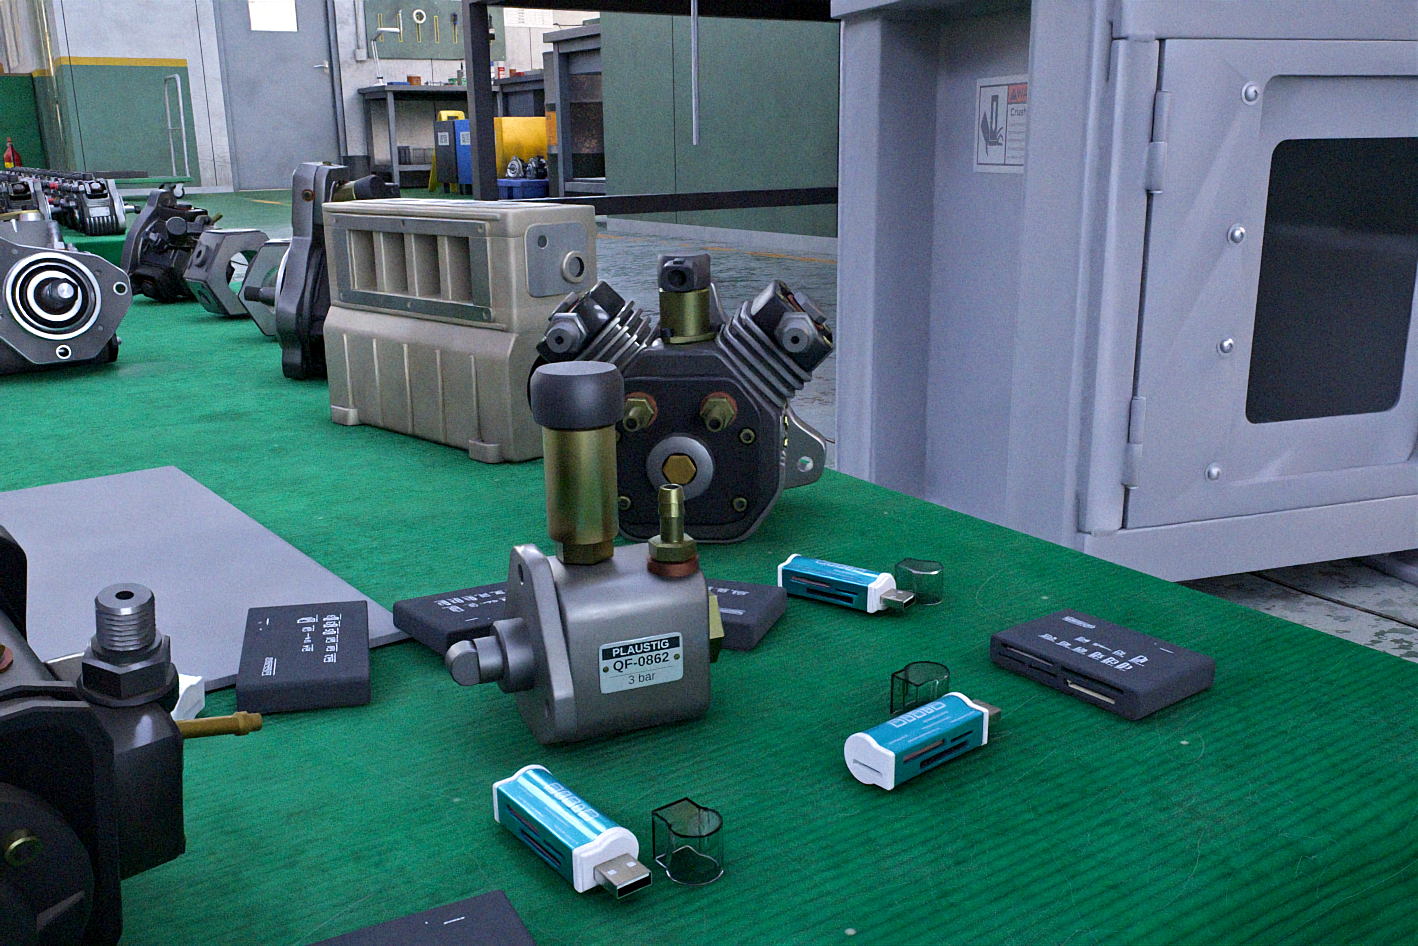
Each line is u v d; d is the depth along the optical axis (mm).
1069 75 837
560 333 612
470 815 398
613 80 5006
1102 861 367
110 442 909
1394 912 382
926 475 1224
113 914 309
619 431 631
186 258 1709
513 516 716
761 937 335
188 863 374
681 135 4649
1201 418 897
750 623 519
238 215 6814
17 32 12335
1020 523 950
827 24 3857
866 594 554
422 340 873
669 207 3273
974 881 359
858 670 502
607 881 346
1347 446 958
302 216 1104
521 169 8209
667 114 4708
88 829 293
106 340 1181
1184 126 833
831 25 3842
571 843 354
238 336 1419
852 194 1184
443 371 861
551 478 438
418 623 520
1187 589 584
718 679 496
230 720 387
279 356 1278
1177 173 840
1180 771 418
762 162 4250
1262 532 940
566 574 437
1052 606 565
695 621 441
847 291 1217
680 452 625
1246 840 377
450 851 378
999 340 1075
